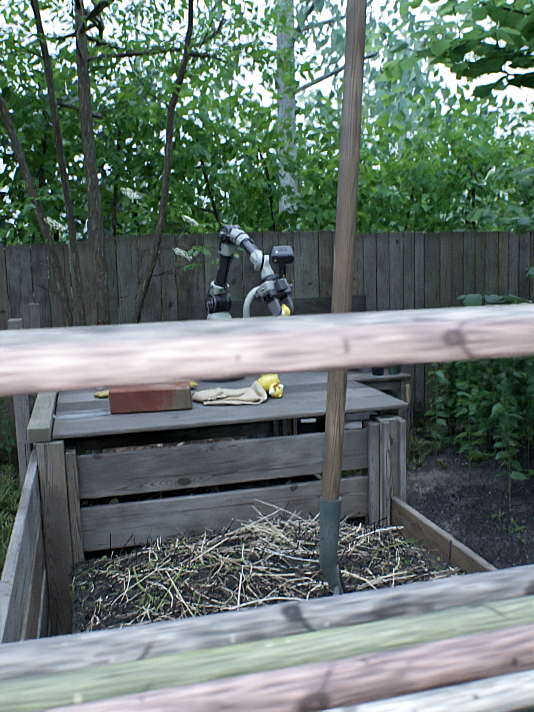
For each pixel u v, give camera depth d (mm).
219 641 504
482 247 5581
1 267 4675
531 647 471
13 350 342
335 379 1229
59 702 439
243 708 421
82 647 483
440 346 392
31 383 341
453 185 6007
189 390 2037
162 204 4243
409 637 500
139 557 1748
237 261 5084
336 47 11858
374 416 2065
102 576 1662
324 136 5875
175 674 459
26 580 1323
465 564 1651
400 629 502
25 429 1905
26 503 1482
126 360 351
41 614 1602
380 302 5406
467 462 4679
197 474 1925
